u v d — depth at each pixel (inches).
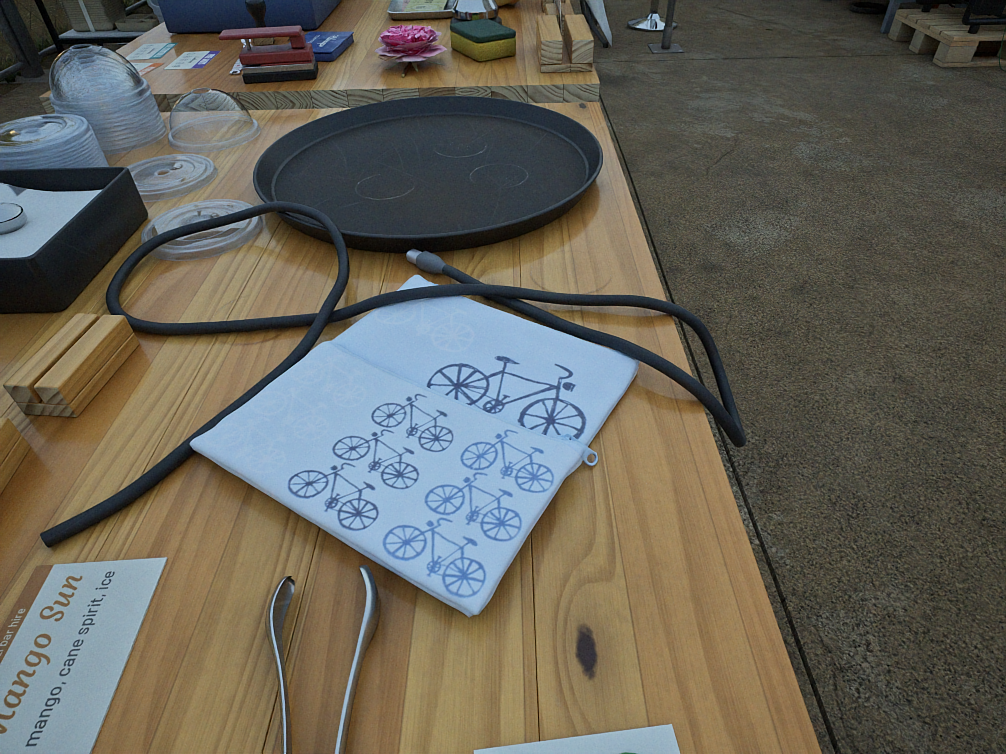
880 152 97.91
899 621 41.41
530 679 9.88
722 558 11.41
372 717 9.51
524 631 10.46
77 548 11.86
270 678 9.97
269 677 9.99
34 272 16.75
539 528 11.97
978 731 36.39
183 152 26.21
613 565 11.35
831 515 47.74
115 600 10.99
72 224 18.02
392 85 32.29
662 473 12.91
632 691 9.71
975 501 48.43
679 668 9.96
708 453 13.29
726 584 11.02
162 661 10.21
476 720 9.45
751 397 57.55
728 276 72.63
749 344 63.28
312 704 9.67
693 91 121.24
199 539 11.95
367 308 16.71
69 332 15.38
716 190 89.24
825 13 165.48
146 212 21.71
